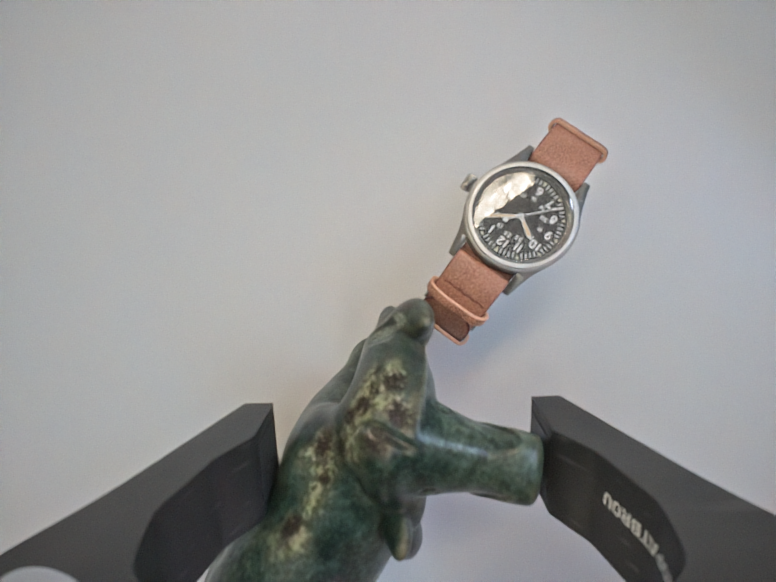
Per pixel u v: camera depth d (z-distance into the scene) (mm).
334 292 219
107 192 232
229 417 138
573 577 197
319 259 221
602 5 229
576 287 213
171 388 217
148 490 106
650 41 226
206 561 116
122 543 90
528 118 224
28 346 224
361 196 224
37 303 226
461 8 233
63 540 91
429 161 224
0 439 219
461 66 229
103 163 234
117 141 235
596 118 222
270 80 234
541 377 209
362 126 228
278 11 239
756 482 198
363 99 230
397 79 230
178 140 233
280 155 229
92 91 239
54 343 223
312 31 236
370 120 229
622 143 220
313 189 226
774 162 215
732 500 96
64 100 239
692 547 84
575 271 214
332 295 219
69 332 224
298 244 223
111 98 238
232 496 123
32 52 244
